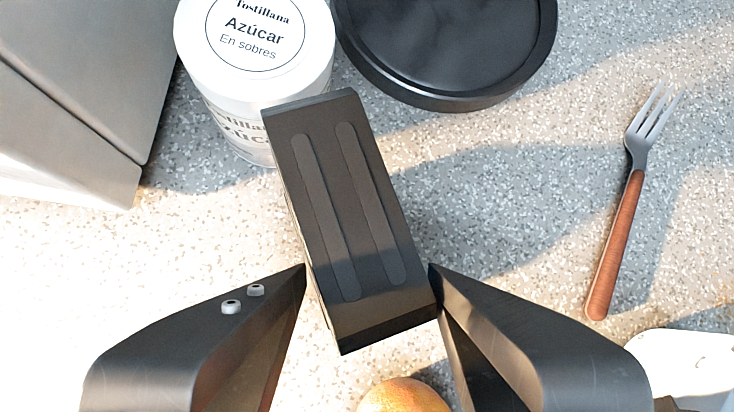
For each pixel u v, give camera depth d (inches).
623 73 13.32
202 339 3.09
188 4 7.38
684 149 13.02
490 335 3.48
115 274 9.85
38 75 6.03
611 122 12.84
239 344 3.38
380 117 11.74
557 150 12.34
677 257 12.14
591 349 2.90
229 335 3.19
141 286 9.87
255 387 4.15
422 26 11.87
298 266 5.39
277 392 9.80
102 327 9.56
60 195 8.38
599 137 12.66
